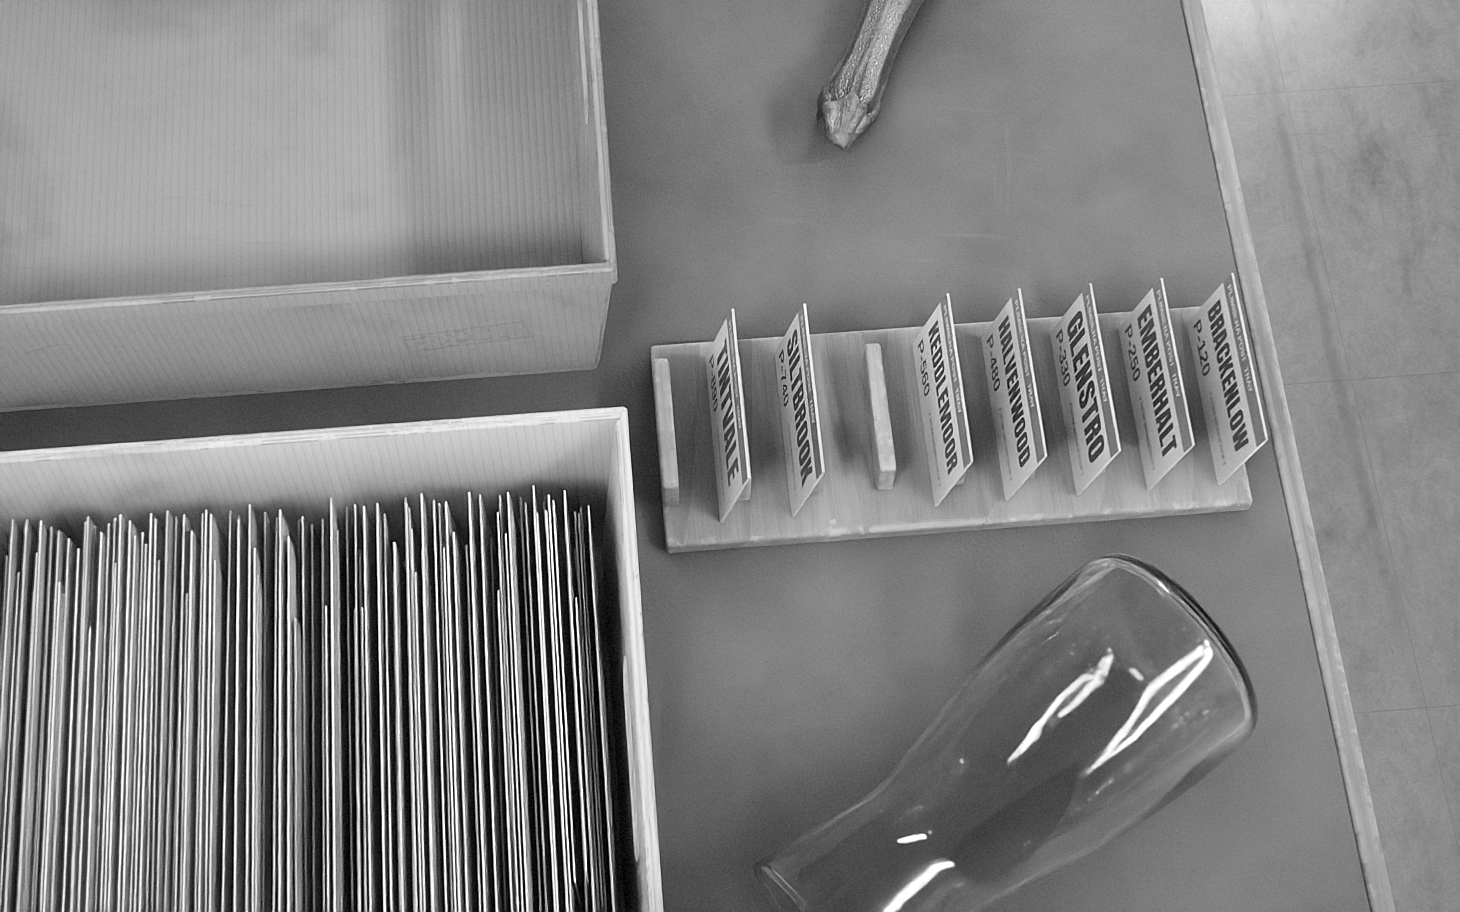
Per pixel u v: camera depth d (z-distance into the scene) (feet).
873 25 3.912
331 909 3.007
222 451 3.234
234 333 3.461
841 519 3.567
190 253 3.796
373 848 3.036
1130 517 3.592
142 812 3.049
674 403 3.656
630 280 3.792
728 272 3.799
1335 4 7.243
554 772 3.132
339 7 4.014
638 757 3.028
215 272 3.780
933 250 3.817
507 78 3.948
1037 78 3.967
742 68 3.977
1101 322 3.720
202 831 3.037
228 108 3.921
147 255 3.794
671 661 3.499
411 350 3.578
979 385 3.670
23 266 3.785
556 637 3.160
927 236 3.829
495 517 3.455
